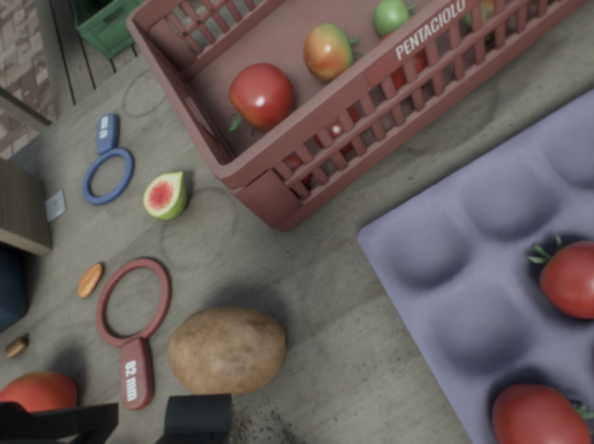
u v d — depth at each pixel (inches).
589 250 10.98
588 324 11.33
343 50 17.42
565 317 11.90
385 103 14.68
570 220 12.33
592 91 13.59
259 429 14.75
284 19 22.22
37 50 108.20
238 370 13.61
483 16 15.51
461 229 13.76
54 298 21.44
